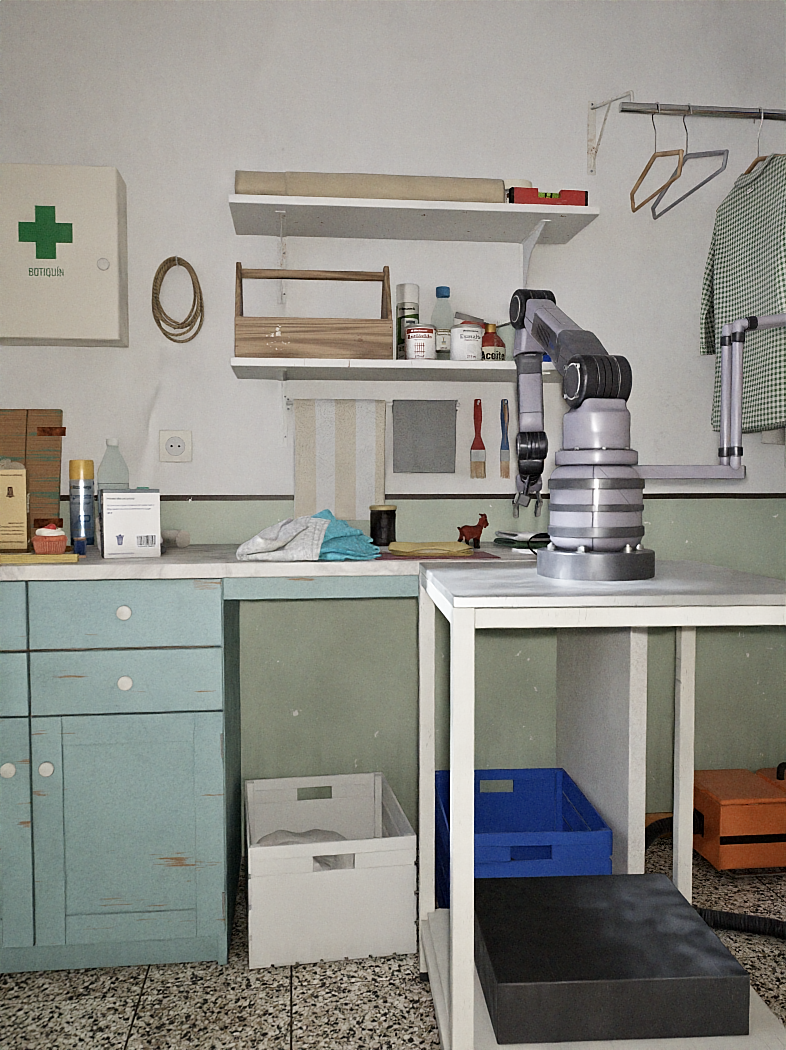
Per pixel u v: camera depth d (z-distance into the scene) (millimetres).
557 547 1591
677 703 1904
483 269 2519
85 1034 1709
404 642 2545
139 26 2384
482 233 2427
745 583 1461
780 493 2648
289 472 2486
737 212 2345
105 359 2416
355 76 2453
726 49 2564
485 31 2485
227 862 1978
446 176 2495
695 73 2557
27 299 2249
